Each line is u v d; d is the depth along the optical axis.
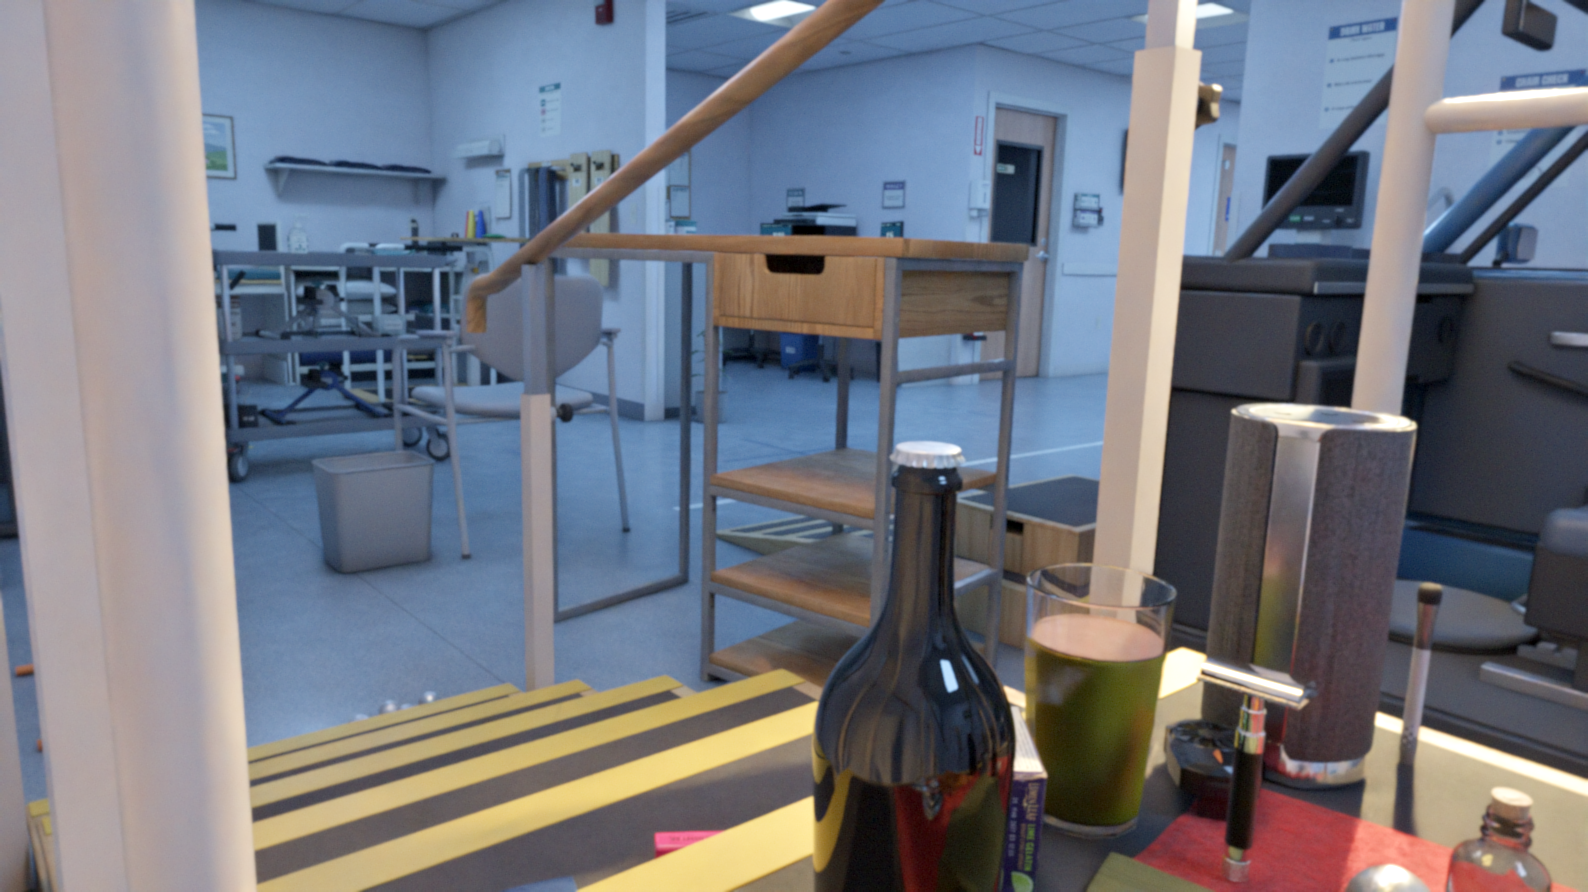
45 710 0.452
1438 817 0.668
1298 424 0.667
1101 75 8.710
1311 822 0.649
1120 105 8.940
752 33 7.598
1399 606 2.240
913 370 2.038
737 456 5.037
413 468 3.140
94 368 0.276
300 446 4.974
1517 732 1.764
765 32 7.551
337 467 3.197
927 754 0.465
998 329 2.309
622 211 5.975
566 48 6.278
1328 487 0.659
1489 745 1.779
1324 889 0.579
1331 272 1.989
